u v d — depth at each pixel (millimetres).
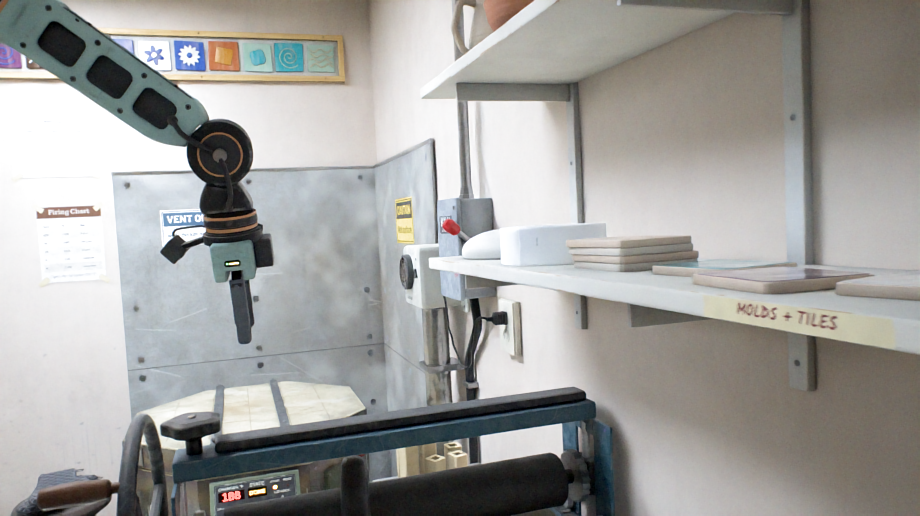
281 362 2697
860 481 682
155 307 2548
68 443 2497
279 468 1771
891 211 630
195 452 969
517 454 1547
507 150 1486
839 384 698
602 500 1125
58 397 2480
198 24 2566
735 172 821
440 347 1849
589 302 1184
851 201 670
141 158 2528
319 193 2713
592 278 689
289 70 2655
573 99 1166
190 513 1731
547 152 1301
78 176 2467
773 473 795
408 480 1071
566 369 1285
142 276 2530
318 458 999
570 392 1140
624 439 1104
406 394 2490
